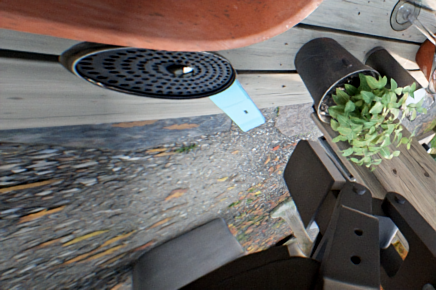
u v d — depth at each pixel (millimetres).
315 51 318
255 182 2005
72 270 1692
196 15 125
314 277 52
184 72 180
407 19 438
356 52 410
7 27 104
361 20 365
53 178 1222
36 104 255
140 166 1324
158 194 1517
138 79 177
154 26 116
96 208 1420
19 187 1206
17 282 1585
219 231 2007
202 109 307
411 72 606
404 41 497
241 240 2694
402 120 3338
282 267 51
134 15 115
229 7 131
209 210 1908
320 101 294
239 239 2654
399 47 487
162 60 175
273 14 135
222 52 270
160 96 185
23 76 240
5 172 1160
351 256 54
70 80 247
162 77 188
